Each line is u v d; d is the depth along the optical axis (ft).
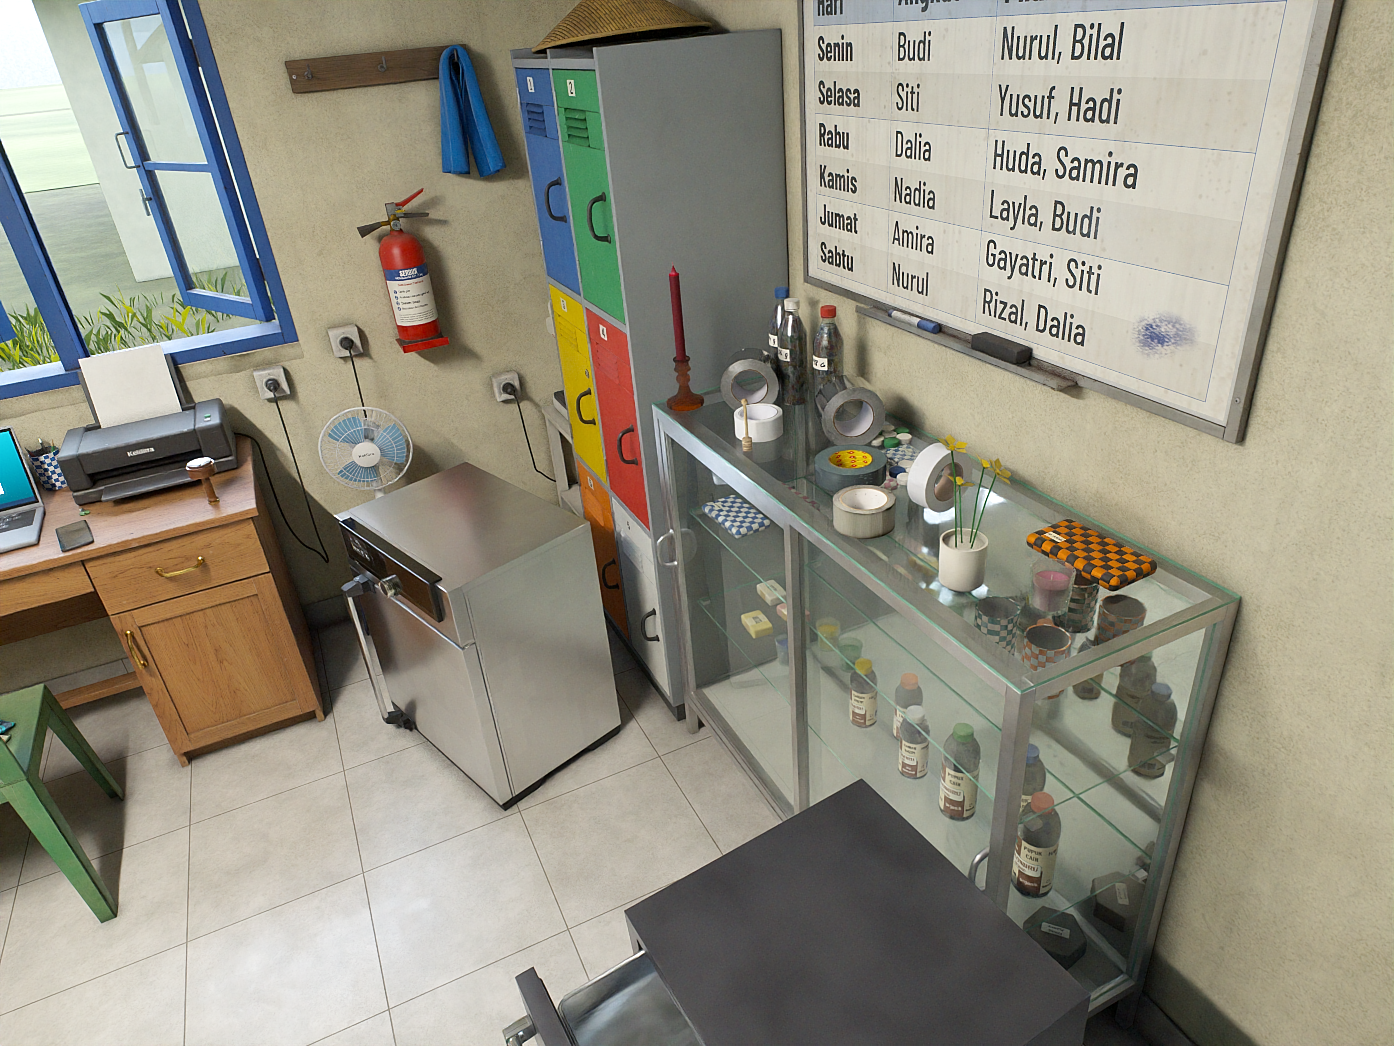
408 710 8.695
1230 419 4.001
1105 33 4.054
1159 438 4.436
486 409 10.381
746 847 4.612
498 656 7.272
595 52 5.931
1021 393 5.215
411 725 8.773
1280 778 4.336
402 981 6.517
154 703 8.238
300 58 8.273
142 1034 6.324
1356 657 3.834
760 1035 3.779
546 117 7.205
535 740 7.846
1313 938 4.415
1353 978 4.273
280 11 8.069
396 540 7.511
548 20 9.019
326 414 9.650
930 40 5.042
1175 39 3.769
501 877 7.246
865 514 4.895
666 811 7.706
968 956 3.978
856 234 6.165
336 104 8.539
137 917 7.196
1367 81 3.222
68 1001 6.596
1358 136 3.295
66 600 9.188
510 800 7.862
